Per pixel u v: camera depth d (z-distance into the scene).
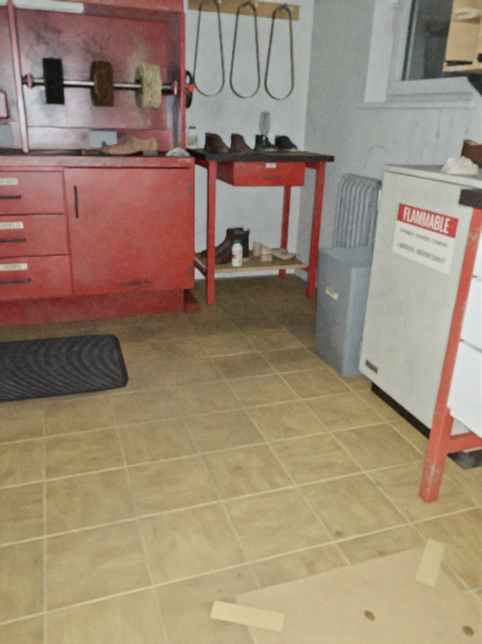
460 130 2.177
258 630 1.160
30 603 1.208
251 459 1.744
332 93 3.107
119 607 1.207
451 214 1.593
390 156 2.636
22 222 2.515
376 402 2.127
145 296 2.912
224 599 1.237
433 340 1.722
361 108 2.838
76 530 1.423
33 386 2.138
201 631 1.158
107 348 2.503
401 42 2.655
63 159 2.485
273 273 3.762
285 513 1.512
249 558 1.354
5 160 2.408
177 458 1.735
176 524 1.456
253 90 3.284
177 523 1.460
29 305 2.725
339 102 3.043
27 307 2.725
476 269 1.302
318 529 1.458
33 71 2.785
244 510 1.518
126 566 1.316
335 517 1.504
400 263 1.851
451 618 1.206
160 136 3.011
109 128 2.929
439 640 1.154
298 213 3.676
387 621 1.193
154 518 1.475
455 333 1.391
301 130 3.474
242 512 1.510
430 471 1.539
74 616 1.181
